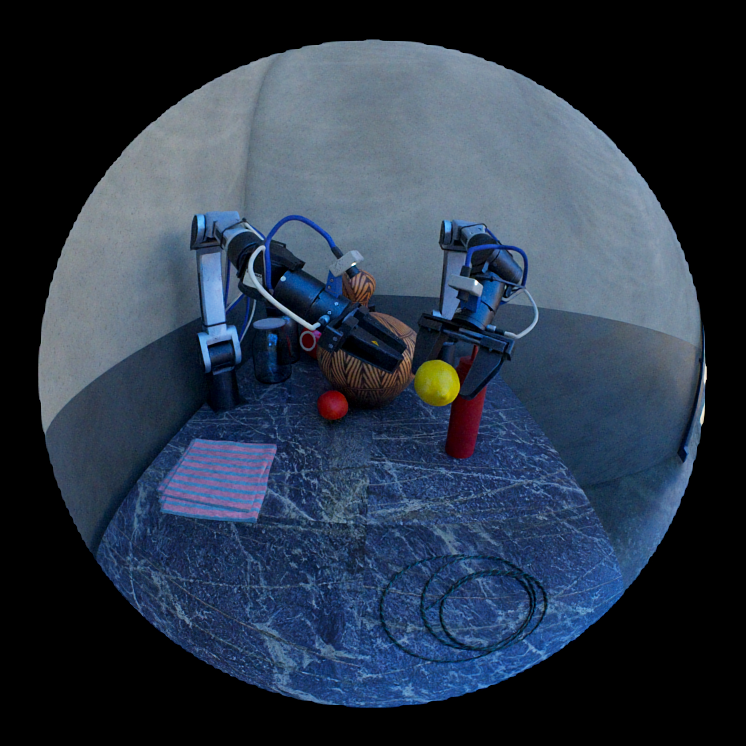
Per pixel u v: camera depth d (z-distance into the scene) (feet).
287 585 0.948
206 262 1.796
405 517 1.327
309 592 0.929
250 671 0.486
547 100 1.907
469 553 1.108
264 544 1.129
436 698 0.387
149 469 1.438
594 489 4.149
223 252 2.595
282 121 2.418
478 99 2.188
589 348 3.330
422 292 3.194
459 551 1.124
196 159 1.693
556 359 3.413
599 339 3.273
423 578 1.006
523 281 1.396
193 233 1.589
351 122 2.451
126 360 1.421
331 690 0.477
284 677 0.509
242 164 2.535
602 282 2.981
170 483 1.343
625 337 3.228
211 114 1.536
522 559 1.030
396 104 2.329
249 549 1.089
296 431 1.971
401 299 3.228
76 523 0.605
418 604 0.889
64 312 0.777
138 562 0.811
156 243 1.561
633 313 3.083
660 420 3.763
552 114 2.058
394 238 2.983
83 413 0.997
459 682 0.483
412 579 1.004
